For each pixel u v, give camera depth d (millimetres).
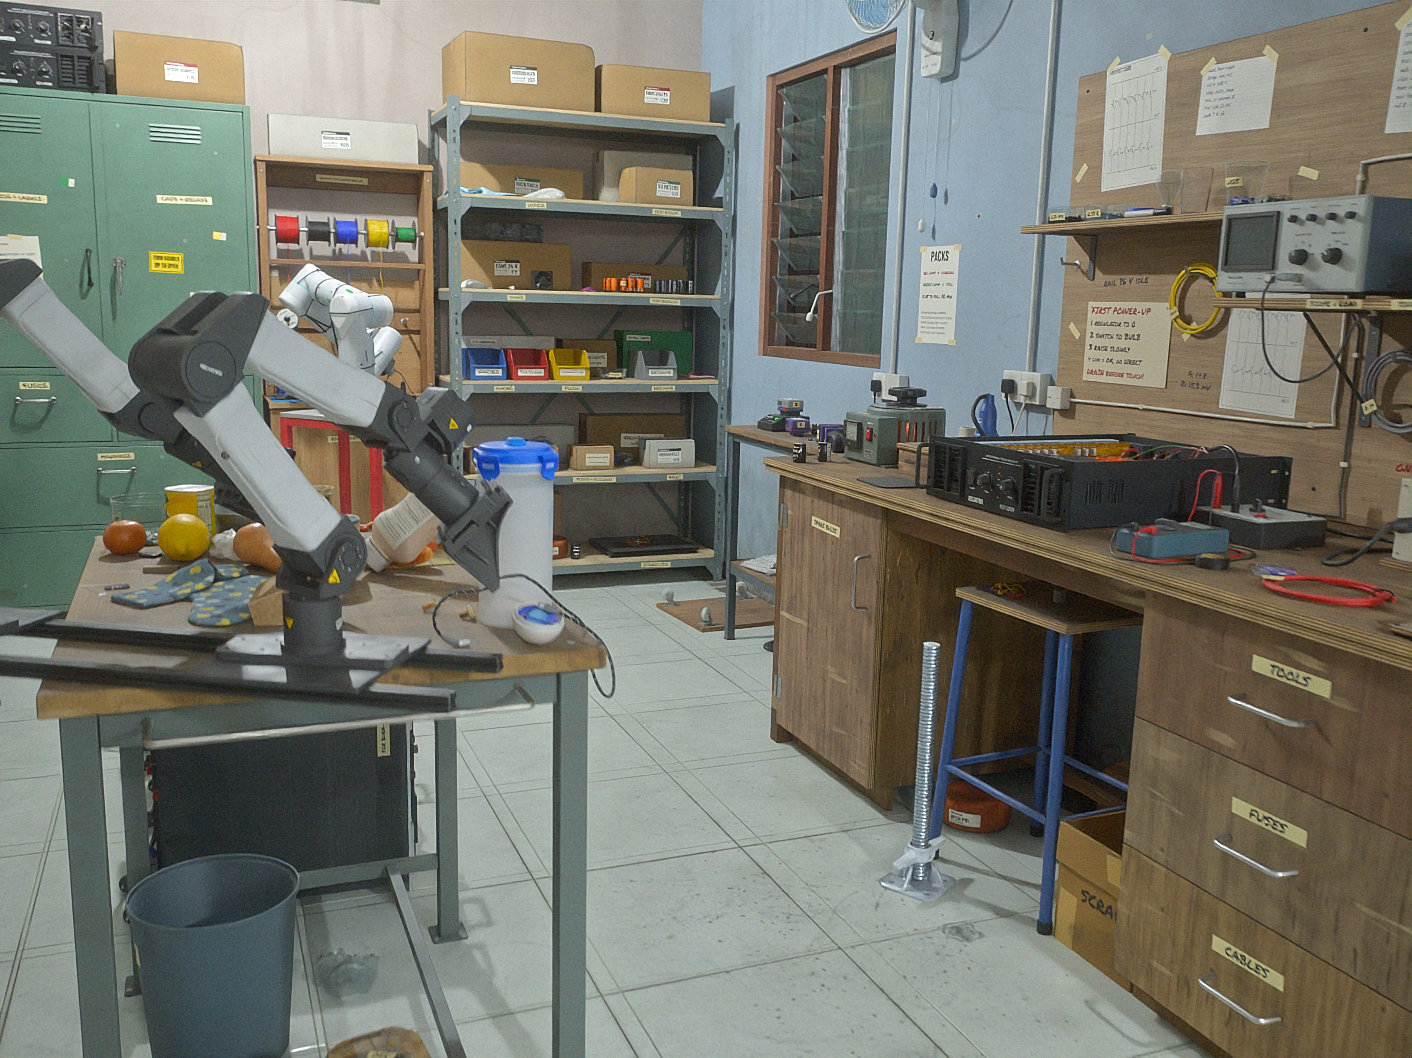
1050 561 2440
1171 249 3049
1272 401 2784
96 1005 1400
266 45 5076
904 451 3229
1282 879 1924
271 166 5133
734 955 2447
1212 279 2901
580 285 5751
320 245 5289
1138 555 2214
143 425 1571
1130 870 2243
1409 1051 1731
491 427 5539
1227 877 2028
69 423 4602
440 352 5548
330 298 4519
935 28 3885
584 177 5670
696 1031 2188
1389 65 2478
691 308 5948
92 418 4628
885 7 3826
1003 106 3677
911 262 4183
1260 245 2290
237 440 1243
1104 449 2915
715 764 3460
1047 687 2940
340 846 2601
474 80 4967
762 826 3056
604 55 5608
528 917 2576
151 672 1330
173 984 1943
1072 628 2479
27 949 2404
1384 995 1764
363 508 5077
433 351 5342
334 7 5148
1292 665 1887
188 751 2453
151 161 4555
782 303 5296
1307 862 1878
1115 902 2371
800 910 2636
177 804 2463
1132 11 3163
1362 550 2089
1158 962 2187
